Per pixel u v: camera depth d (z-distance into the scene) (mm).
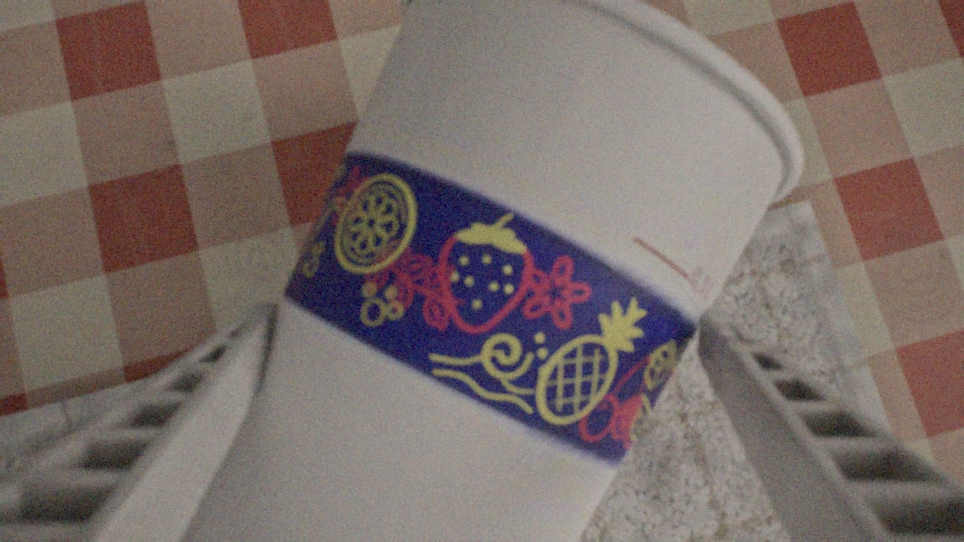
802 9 220
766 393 108
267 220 201
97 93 205
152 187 202
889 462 95
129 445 95
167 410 104
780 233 203
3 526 78
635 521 188
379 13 213
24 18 208
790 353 197
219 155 204
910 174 212
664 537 188
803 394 112
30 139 202
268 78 208
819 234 203
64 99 205
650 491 190
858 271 207
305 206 203
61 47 207
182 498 97
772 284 200
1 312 194
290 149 205
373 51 211
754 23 218
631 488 190
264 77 208
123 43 208
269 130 206
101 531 77
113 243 198
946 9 222
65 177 201
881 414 196
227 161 204
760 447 108
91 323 195
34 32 208
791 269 201
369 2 214
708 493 190
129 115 205
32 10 209
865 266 207
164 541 92
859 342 199
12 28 207
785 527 99
